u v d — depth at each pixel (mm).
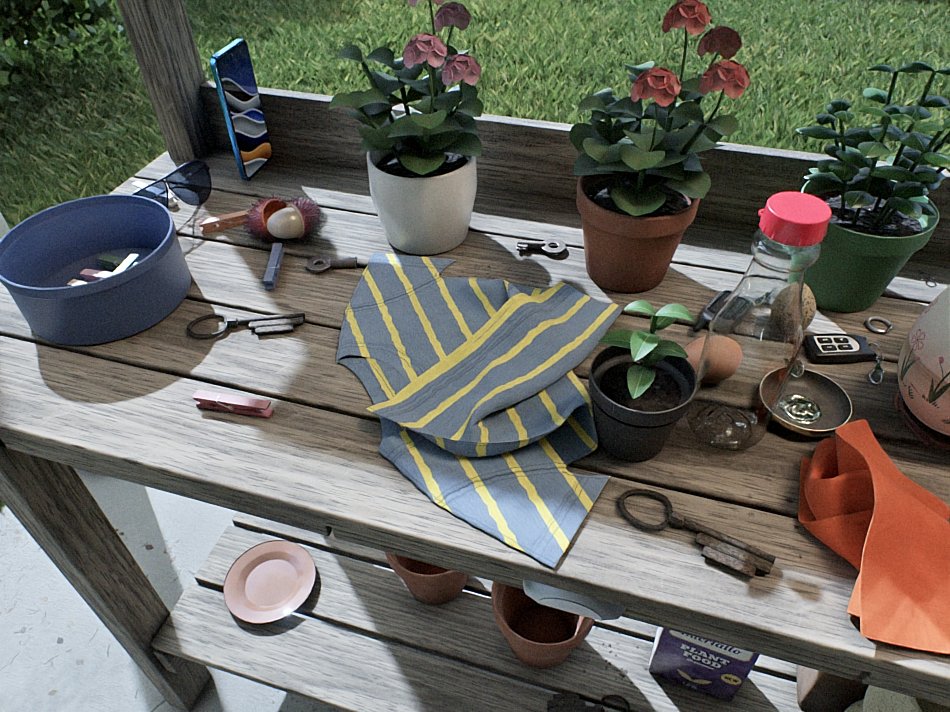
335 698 1028
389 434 611
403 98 770
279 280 780
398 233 787
